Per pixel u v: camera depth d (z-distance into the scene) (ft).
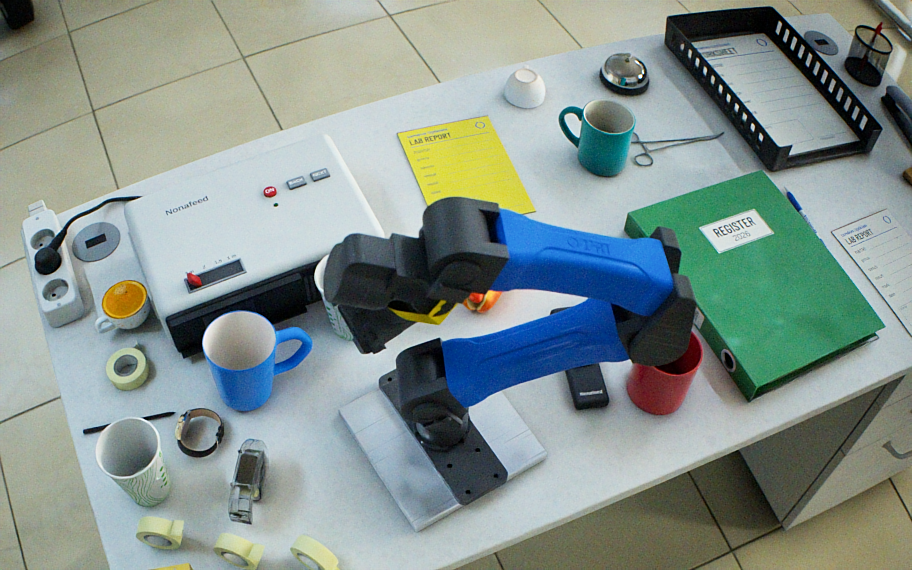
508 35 8.387
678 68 4.801
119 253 4.468
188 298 3.940
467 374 3.402
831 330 3.940
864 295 4.143
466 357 3.425
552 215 4.395
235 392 3.886
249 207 4.111
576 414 3.973
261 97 8.201
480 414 3.943
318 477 3.933
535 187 4.470
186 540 3.862
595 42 8.312
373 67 8.274
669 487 6.473
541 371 3.400
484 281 2.845
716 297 4.017
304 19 8.641
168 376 4.170
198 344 4.143
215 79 8.353
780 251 4.124
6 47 8.921
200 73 8.408
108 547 3.871
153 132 8.120
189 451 3.936
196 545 3.851
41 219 4.433
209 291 3.948
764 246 4.136
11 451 6.916
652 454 3.881
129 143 8.088
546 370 3.395
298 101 8.142
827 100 4.680
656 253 2.951
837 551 6.201
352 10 8.658
